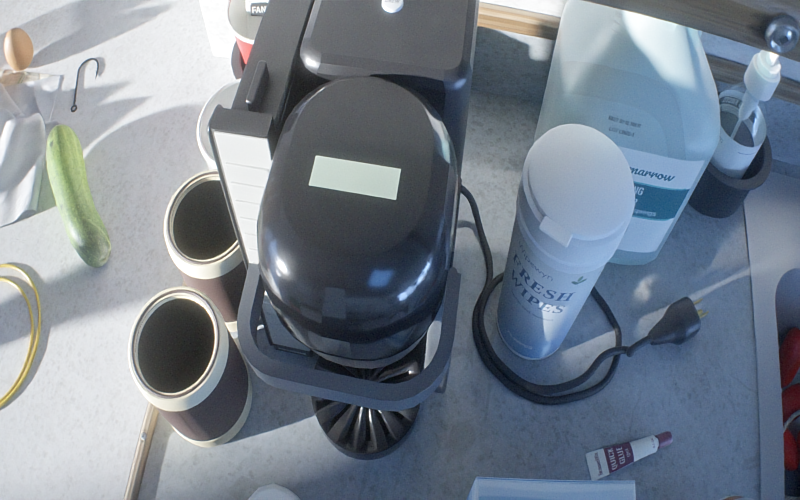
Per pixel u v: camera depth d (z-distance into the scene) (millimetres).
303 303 329
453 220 362
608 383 555
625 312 591
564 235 398
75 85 721
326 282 323
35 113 700
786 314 678
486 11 613
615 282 605
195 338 543
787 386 704
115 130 688
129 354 454
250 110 383
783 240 624
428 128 360
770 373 557
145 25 763
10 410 538
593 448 533
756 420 538
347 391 332
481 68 683
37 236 625
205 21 691
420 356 560
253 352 340
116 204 643
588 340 579
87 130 689
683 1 182
